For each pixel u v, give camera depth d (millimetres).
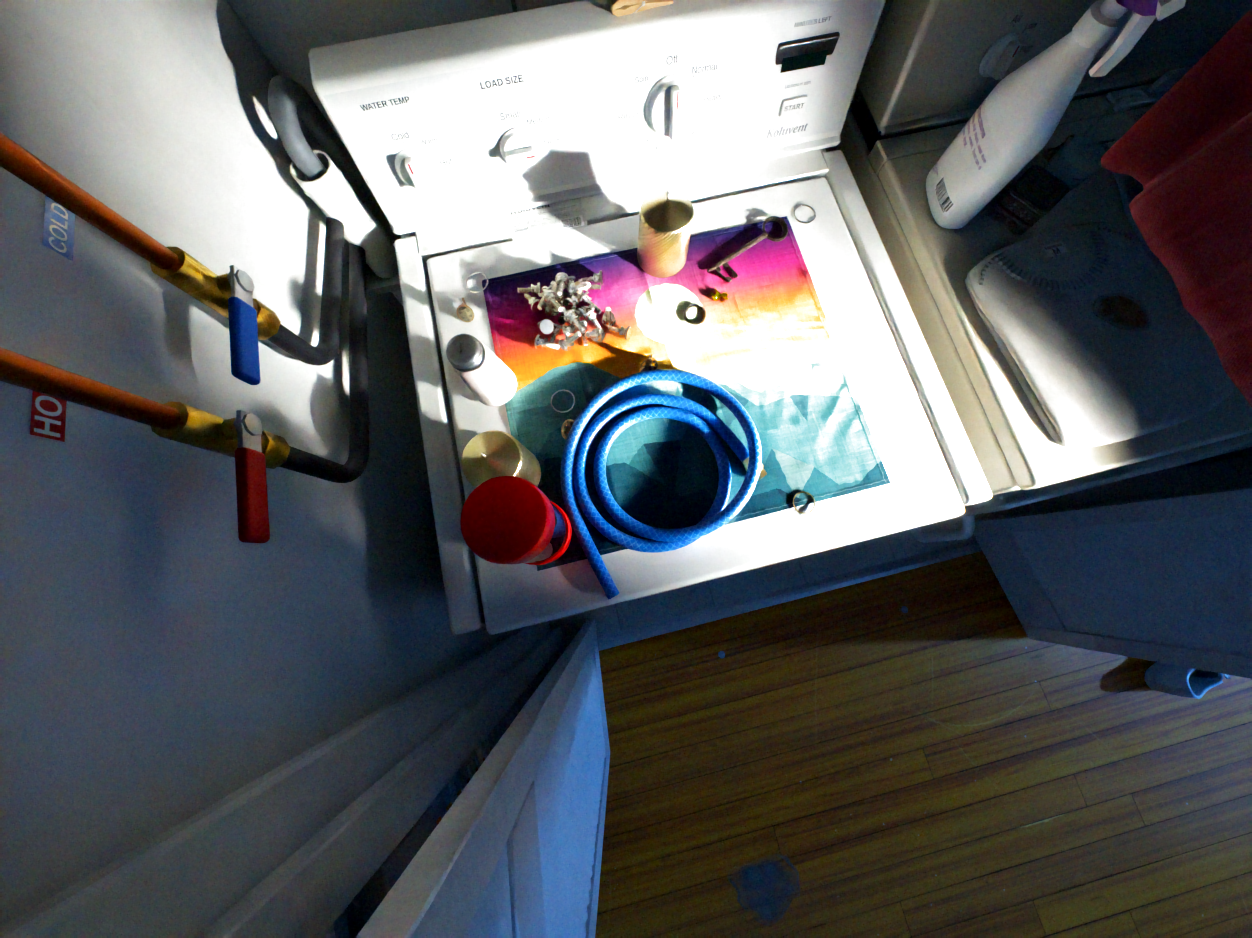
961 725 1312
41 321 269
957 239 627
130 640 276
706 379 557
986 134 536
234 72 518
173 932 229
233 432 332
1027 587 1298
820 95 600
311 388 521
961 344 606
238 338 344
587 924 616
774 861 1233
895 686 1336
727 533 532
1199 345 570
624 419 547
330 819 348
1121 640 1090
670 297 604
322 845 295
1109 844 1243
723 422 548
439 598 731
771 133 628
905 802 1266
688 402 551
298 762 351
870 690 1333
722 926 1199
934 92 631
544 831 465
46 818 222
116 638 269
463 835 267
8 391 246
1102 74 435
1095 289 587
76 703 243
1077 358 566
